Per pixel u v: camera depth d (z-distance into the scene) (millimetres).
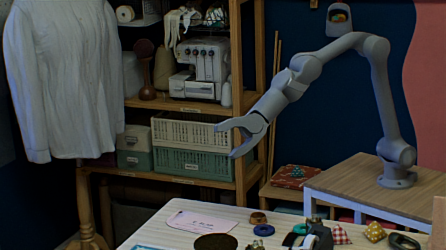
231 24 3072
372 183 2268
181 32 3545
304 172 3404
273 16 3371
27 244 3439
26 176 3381
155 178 3482
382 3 3163
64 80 2955
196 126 3334
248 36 3451
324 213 3262
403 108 3275
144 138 3462
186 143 3377
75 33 2923
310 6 3267
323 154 3496
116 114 3296
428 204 2116
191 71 3472
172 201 2219
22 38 2849
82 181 3257
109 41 3121
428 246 1871
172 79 3353
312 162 3532
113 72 3210
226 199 3514
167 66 3485
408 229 3082
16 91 2911
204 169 3388
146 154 3486
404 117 3286
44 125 2985
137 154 3507
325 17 3278
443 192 2189
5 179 3249
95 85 3041
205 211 2144
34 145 2988
